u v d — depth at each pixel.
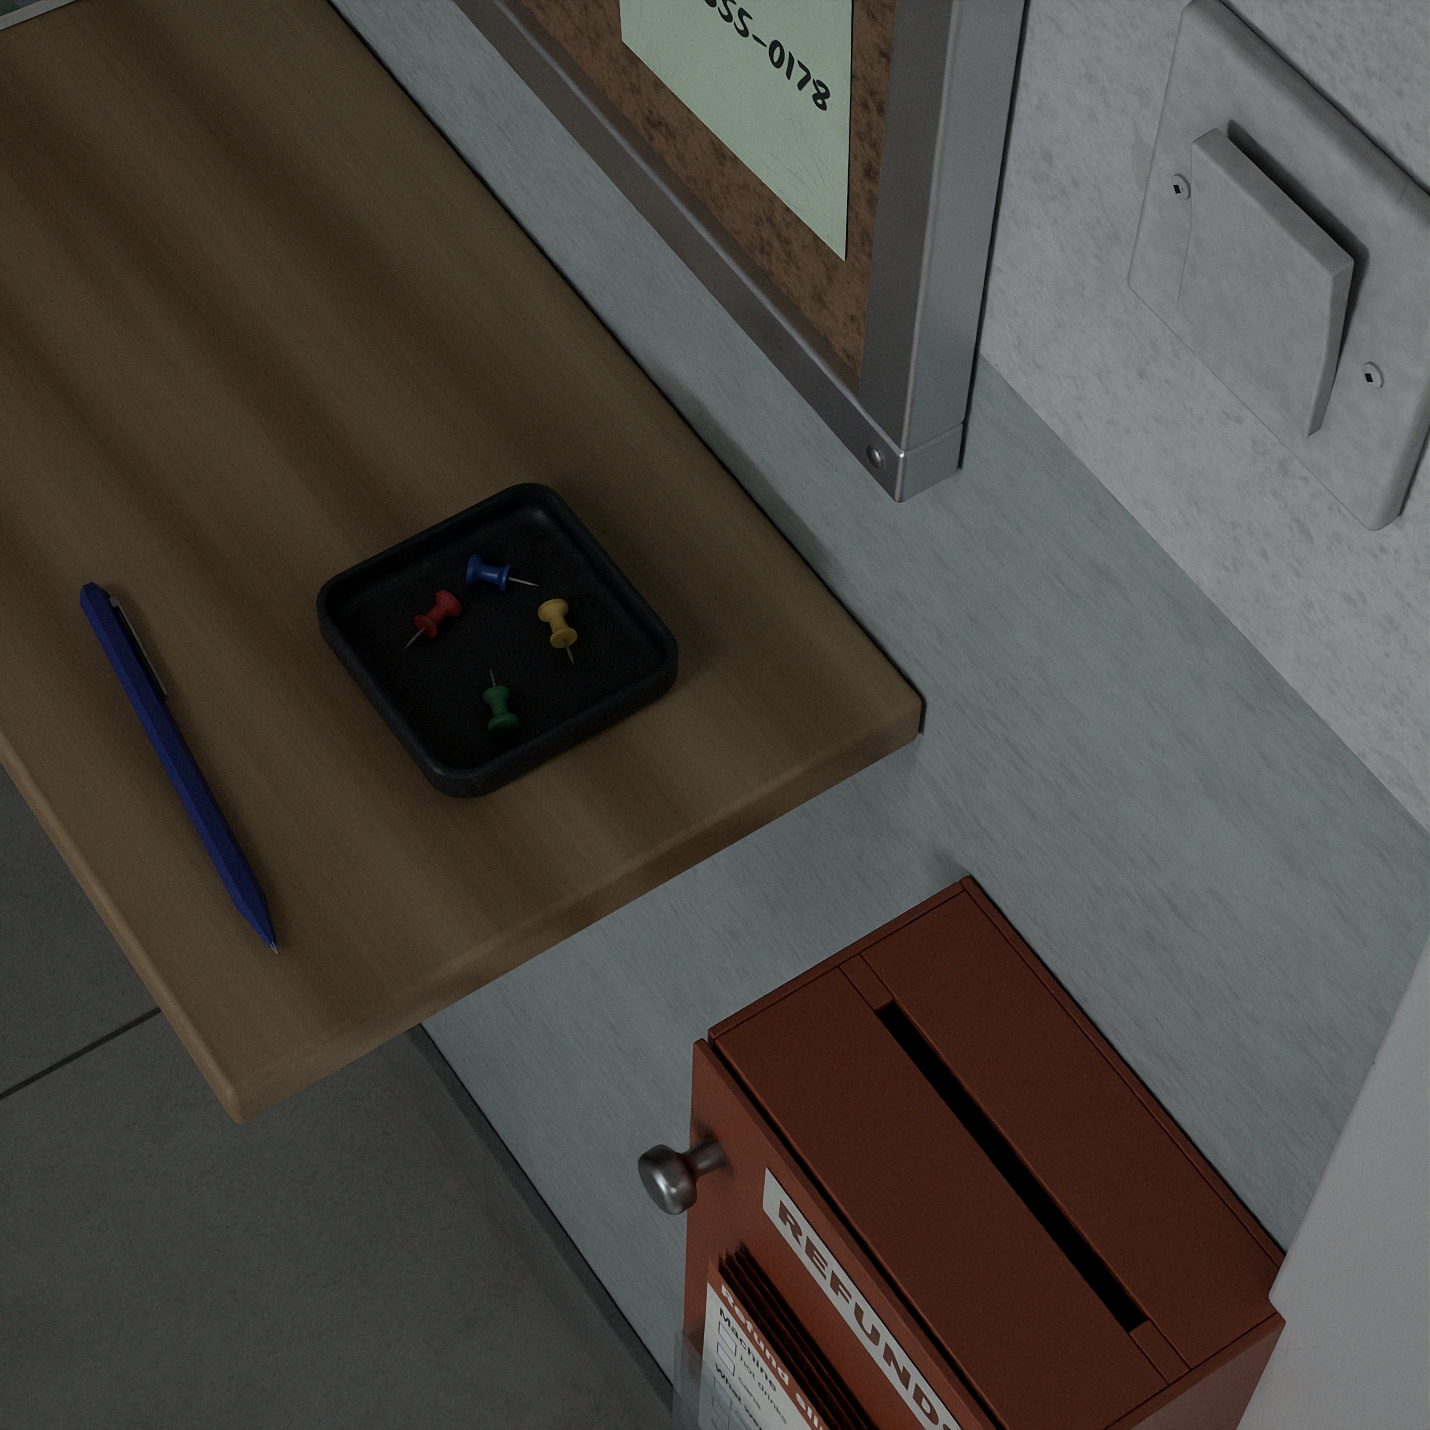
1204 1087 0.872
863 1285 0.878
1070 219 0.706
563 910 0.868
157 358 0.975
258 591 0.925
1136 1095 0.904
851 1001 0.919
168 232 1.005
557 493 0.929
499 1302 1.776
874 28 0.709
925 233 0.722
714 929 1.201
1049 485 0.777
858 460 0.817
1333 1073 0.798
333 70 1.048
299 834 0.877
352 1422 1.733
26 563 0.928
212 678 0.906
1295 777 0.740
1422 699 0.674
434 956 0.856
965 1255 0.874
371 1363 1.753
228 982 0.850
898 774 0.958
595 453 0.958
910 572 0.877
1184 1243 0.878
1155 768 0.802
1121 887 0.856
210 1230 1.796
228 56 1.051
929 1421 0.884
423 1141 1.832
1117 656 0.790
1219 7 0.610
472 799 0.885
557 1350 1.760
